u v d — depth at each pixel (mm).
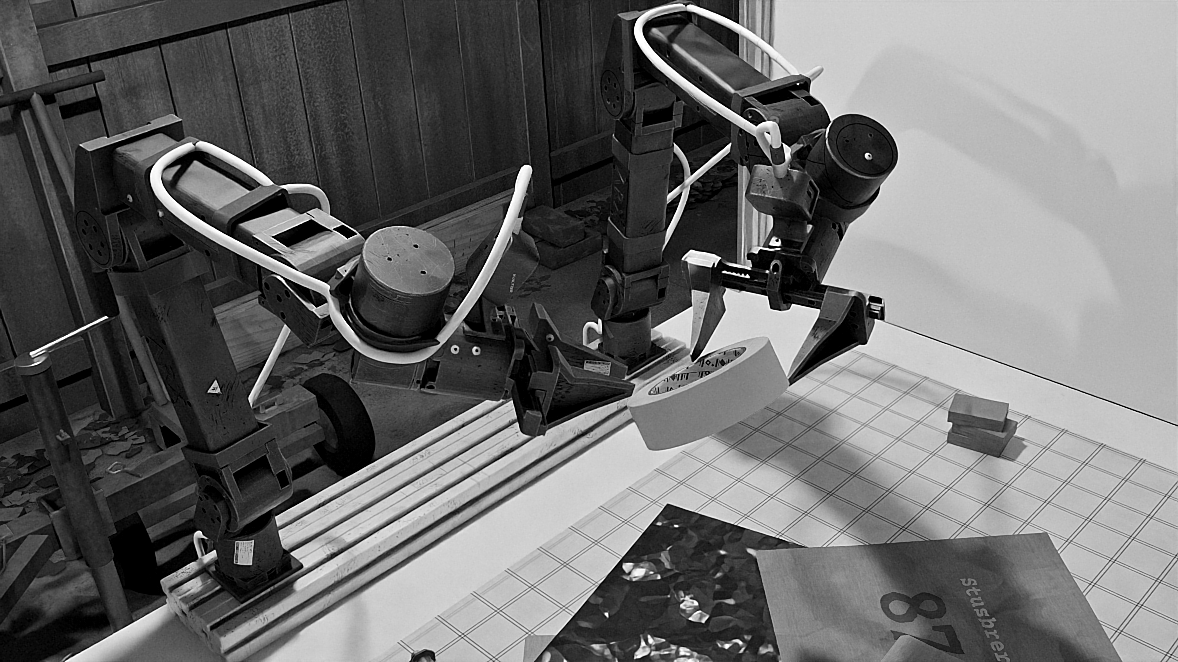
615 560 1178
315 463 2906
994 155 1363
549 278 3739
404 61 3519
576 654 1064
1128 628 1056
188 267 987
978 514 1210
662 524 1222
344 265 776
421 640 1094
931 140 1416
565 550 1196
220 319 3220
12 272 2899
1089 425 1339
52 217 2837
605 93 1217
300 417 2409
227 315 3238
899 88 1420
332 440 2828
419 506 1221
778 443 1341
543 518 1245
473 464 1270
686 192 1381
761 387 836
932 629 1066
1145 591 1096
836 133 910
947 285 1482
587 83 4089
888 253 1529
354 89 3428
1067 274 1355
